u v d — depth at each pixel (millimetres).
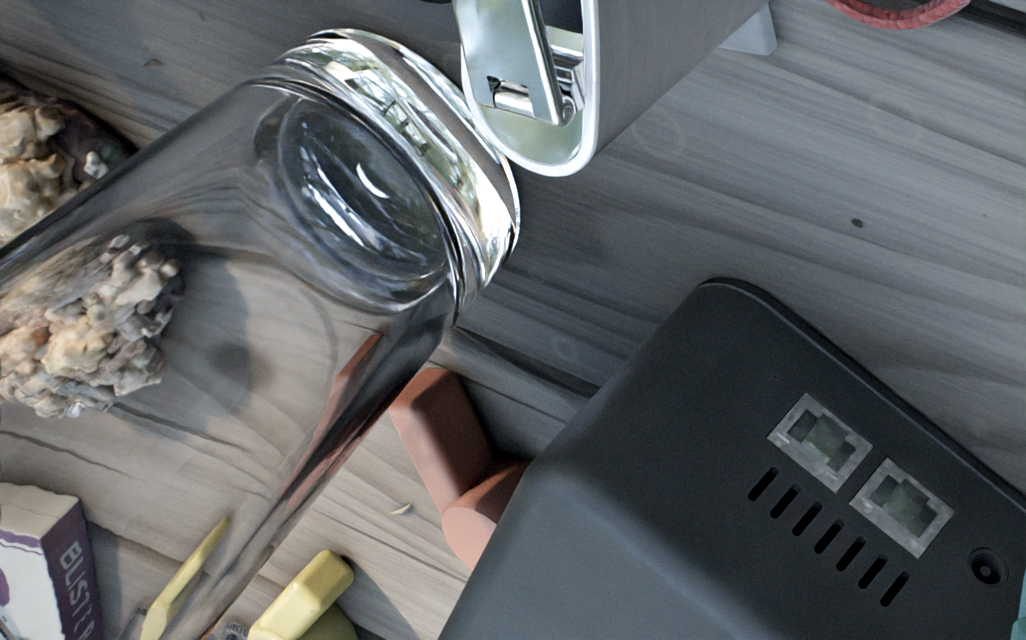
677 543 464
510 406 574
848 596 469
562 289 536
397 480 621
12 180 579
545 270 536
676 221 502
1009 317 466
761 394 486
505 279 546
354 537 650
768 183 481
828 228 479
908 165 457
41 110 583
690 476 472
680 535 465
